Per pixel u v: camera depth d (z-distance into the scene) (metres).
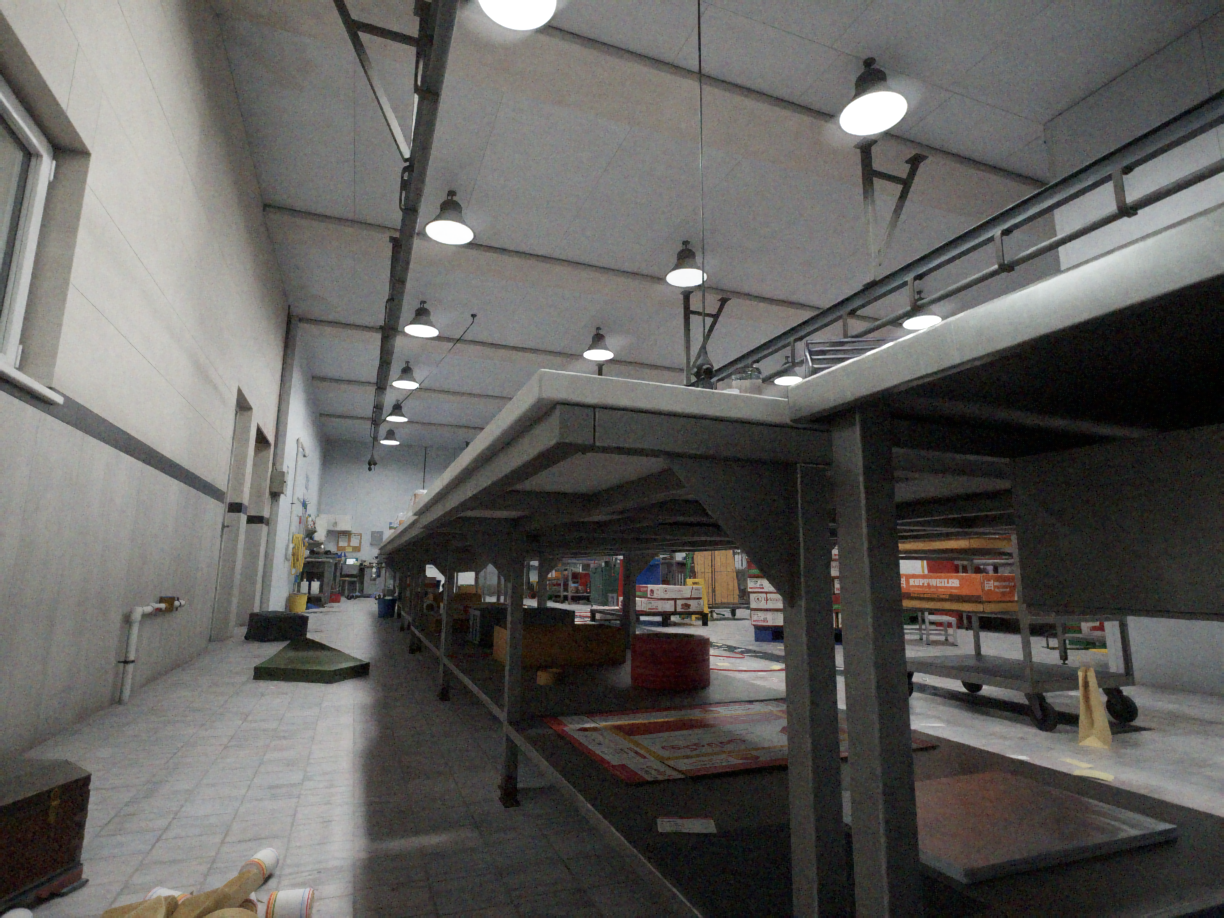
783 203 6.109
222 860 1.505
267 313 6.953
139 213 3.050
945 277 7.588
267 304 6.906
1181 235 0.354
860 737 0.585
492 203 6.157
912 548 3.382
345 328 9.189
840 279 7.666
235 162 4.914
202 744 2.497
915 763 1.556
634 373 11.089
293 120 5.045
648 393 0.668
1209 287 0.350
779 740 1.743
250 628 6.186
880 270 7.430
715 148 5.204
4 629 2.150
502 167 5.607
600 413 0.653
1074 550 0.625
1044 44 4.255
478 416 14.626
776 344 6.041
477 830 1.694
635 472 1.081
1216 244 0.339
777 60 4.409
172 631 4.206
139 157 2.996
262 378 6.967
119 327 2.920
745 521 0.715
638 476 1.125
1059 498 0.642
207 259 4.332
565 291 8.071
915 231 6.581
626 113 4.815
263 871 1.381
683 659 2.510
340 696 3.472
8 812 1.228
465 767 2.238
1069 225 4.766
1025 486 0.676
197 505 4.597
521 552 2.031
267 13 3.980
